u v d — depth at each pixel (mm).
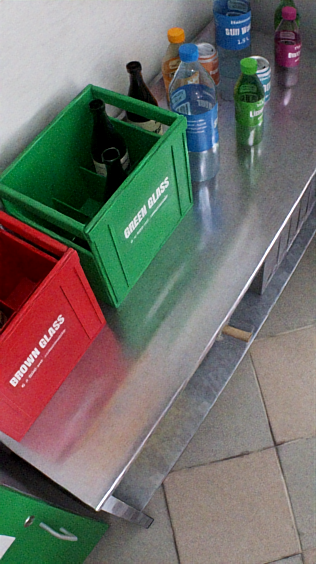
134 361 951
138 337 973
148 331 976
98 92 948
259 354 1617
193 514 1406
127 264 958
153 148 855
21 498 752
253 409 1536
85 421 907
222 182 1119
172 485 1455
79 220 1019
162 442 1345
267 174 1117
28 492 835
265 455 1464
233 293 992
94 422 904
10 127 921
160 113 899
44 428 908
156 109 900
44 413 922
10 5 770
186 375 927
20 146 969
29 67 885
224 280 1007
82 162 1045
